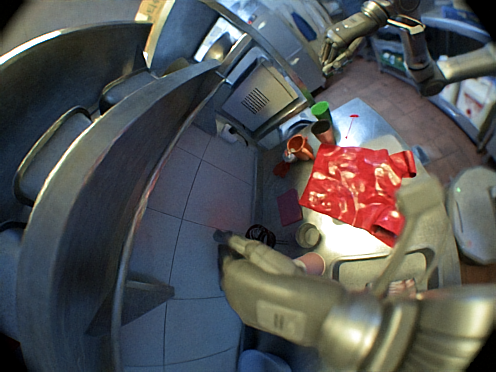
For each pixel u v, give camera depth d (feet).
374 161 0.776
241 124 2.522
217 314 0.900
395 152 0.663
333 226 1.002
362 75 3.198
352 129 1.127
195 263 1.028
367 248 0.670
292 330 0.164
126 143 0.426
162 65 1.371
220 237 0.522
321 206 1.150
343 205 0.946
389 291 0.350
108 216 0.461
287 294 0.218
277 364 0.414
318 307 0.166
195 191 1.325
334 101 4.385
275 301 0.221
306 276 0.250
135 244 0.740
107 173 0.352
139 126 0.475
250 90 1.656
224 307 0.984
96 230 0.340
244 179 1.953
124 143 0.407
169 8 0.426
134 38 0.493
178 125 1.382
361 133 1.018
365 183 0.845
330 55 0.495
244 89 1.648
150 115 0.531
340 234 0.915
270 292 0.240
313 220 1.202
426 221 0.335
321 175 1.299
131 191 0.796
